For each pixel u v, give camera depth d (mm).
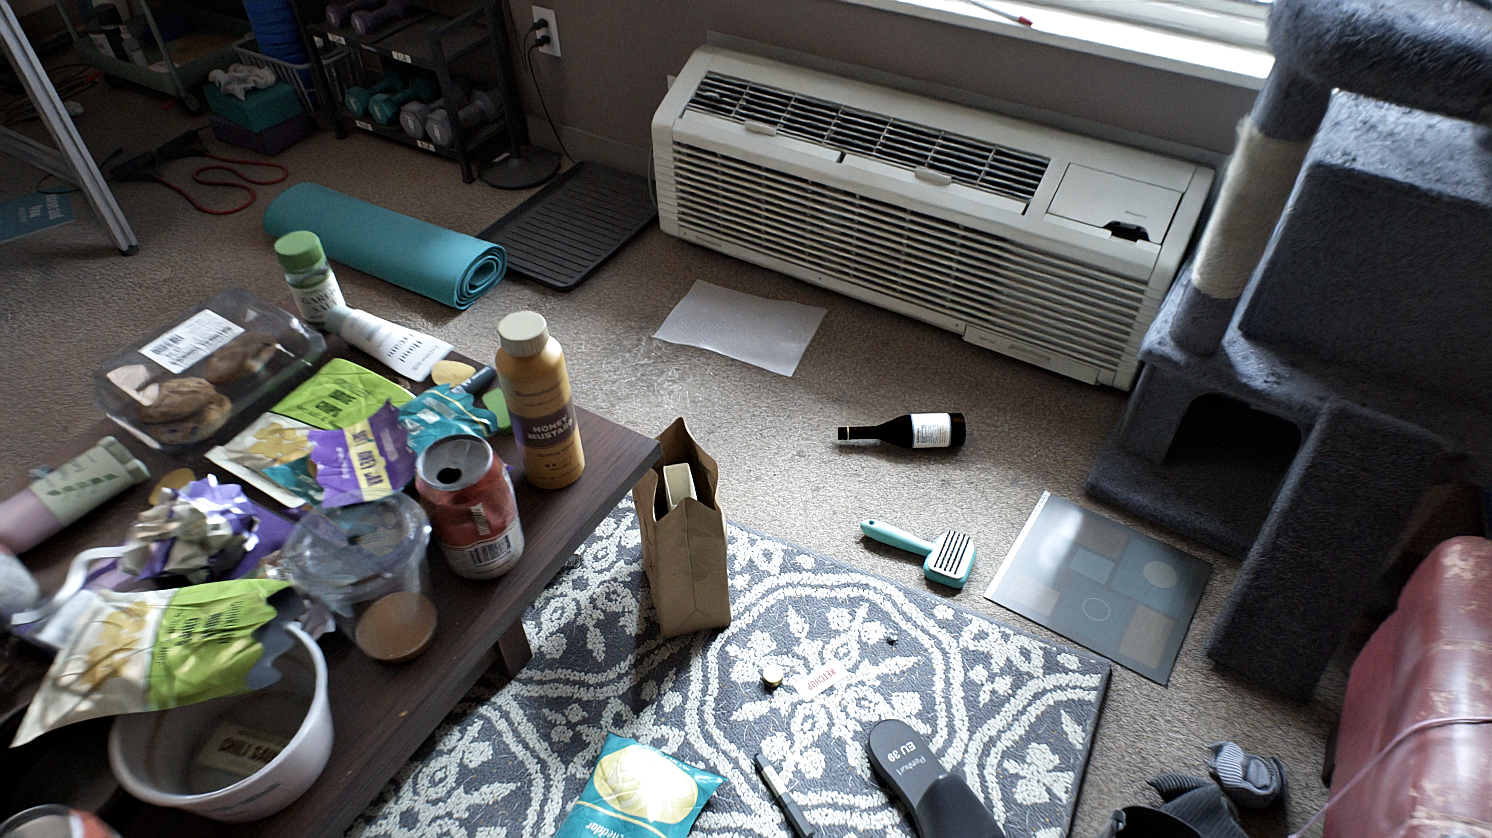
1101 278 1637
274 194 2388
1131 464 1643
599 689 1378
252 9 2479
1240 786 1208
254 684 616
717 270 2119
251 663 602
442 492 690
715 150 1905
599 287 2082
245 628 621
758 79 1918
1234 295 1316
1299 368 1366
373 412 885
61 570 786
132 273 2154
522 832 1231
